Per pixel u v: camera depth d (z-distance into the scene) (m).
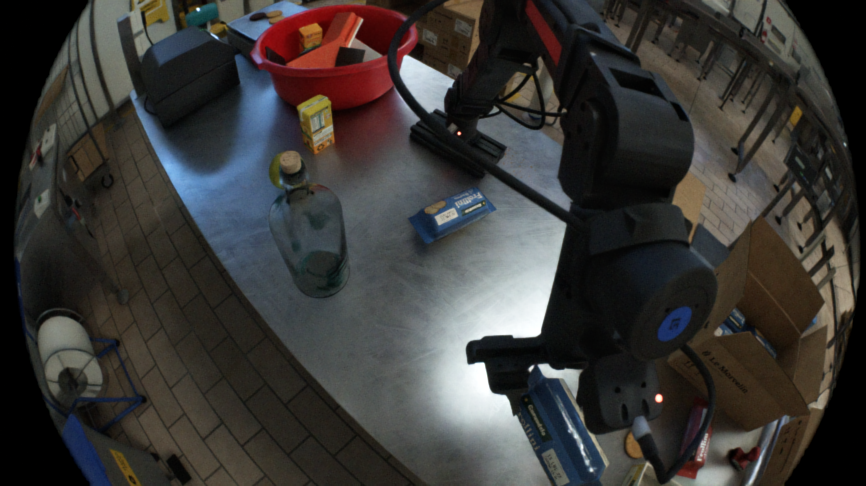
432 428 0.462
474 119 0.672
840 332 1.119
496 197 0.697
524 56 0.405
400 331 0.535
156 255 1.433
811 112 1.447
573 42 0.207
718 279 0.535
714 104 3.116
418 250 0.614
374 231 0.625
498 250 0.632
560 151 0.799
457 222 0.600
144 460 0.814
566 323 0.246
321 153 0.711
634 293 0.161
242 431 1.109
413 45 0.743
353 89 0.730
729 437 0.460
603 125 0.180
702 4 1.795
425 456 0.440
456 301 0.572
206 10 0.774
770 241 0.472
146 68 0.629
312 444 1.134
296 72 0.642
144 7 1.436
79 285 0.996
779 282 0.475
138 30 0.640
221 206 0.615
